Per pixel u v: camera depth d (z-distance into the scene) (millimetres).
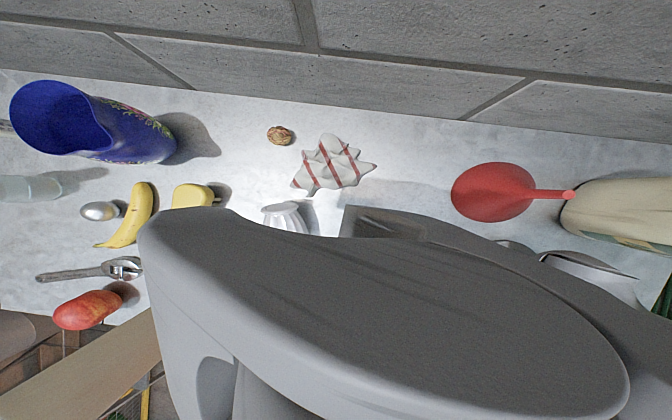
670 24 123
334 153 287
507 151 308
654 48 141
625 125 258
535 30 138
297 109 311
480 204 294
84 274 365
